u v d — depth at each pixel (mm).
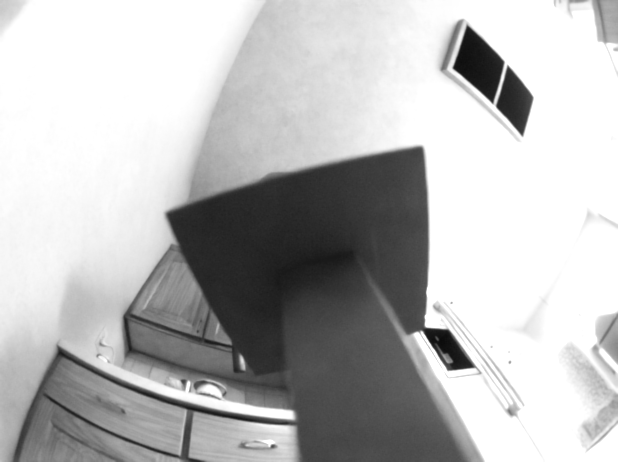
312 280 282
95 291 644
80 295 537
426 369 841
